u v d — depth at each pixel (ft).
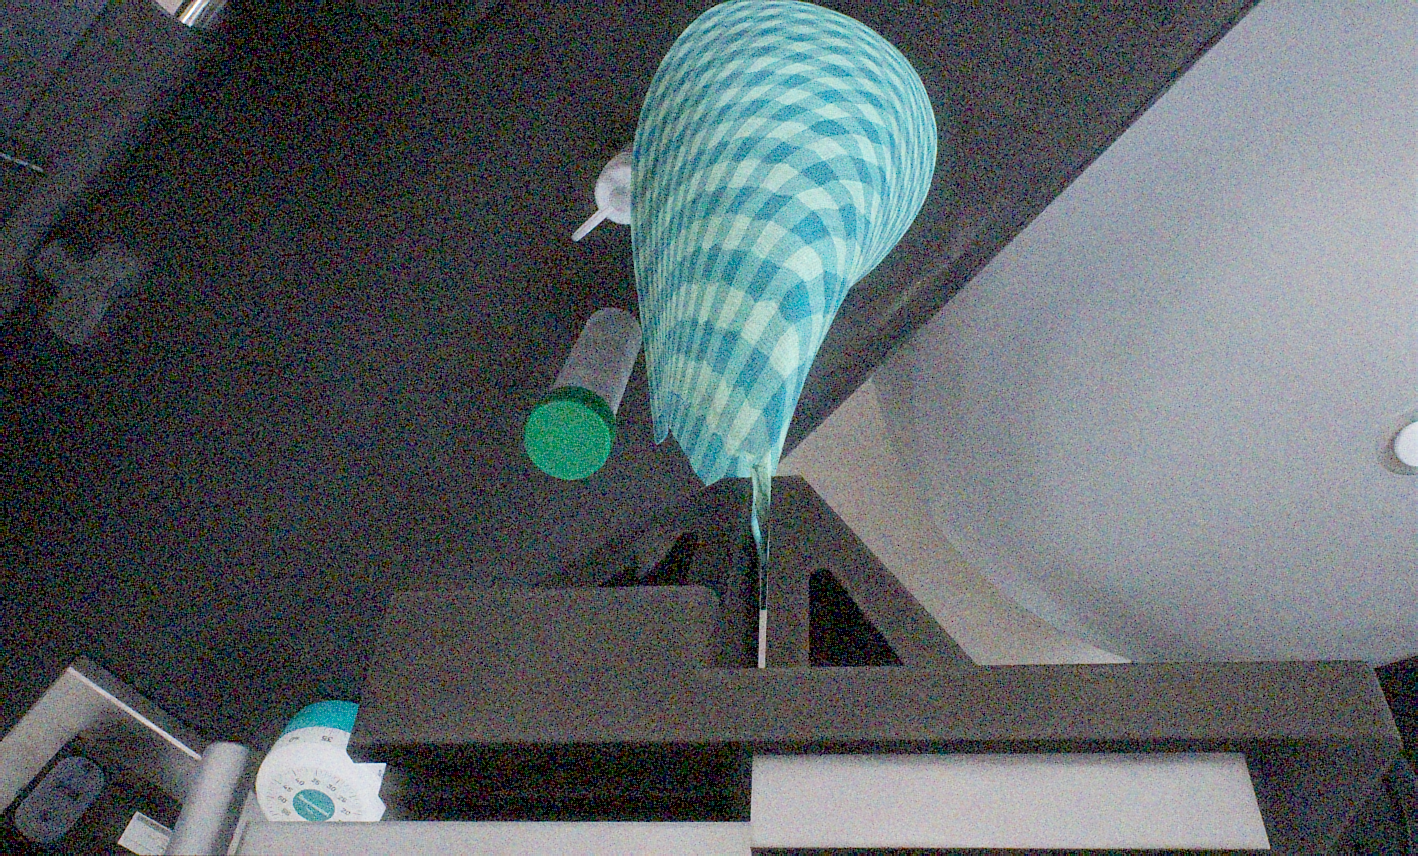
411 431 1.789
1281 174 1.769
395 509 1.848
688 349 0.739
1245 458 1.841
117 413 1.803
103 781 1.954
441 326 1.714
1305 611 1.991
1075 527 2.073
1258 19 1.868
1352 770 0.301
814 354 0.641
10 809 1.851
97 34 0.886
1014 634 3.876
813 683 0.315
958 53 1.509
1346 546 1.875
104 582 1.936
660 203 1.060
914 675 0.314
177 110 1.603
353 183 1.631
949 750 0.304
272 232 1.670
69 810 1.873
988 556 2.362
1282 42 1.835
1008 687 0.308
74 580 1.938
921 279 1.645
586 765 0.342
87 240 1.690
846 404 3.554
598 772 0.340
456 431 1.785
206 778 0.332
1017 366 2.023
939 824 0.292
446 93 1.568
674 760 0.316
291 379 1.764
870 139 0.837
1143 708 0.300
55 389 1.792
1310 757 0.297
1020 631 3.870
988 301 2.055
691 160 0.945
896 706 0.308
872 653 0.442
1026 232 1.994
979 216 1.602
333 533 1.871
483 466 1.808
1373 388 1.754
